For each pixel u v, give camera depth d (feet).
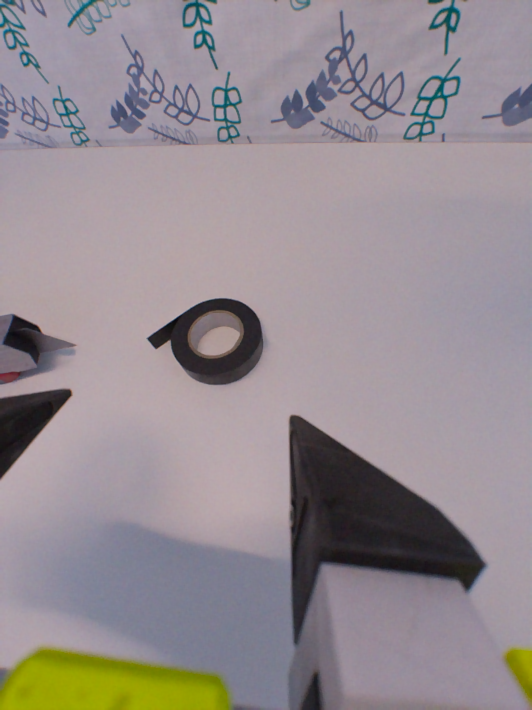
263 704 0.320
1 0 0.827
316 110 0.909
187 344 0.532
